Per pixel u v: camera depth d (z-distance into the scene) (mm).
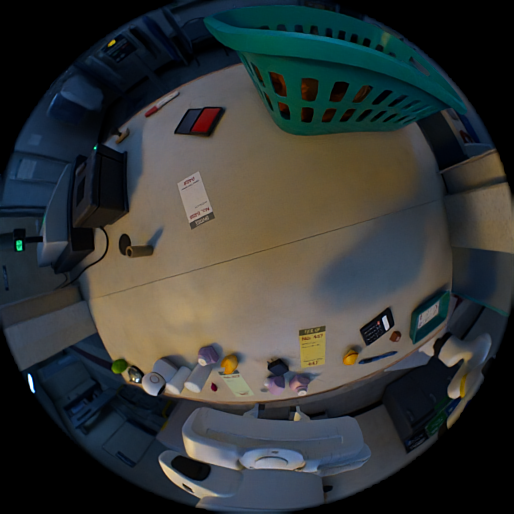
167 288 354
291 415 143
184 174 327
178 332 361
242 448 70
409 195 256
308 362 319
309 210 297
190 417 106
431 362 885
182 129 317
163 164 333
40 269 537
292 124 242
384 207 272
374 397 1170
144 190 346
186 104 313
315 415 1259
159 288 358
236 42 57
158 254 350
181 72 1199
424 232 255
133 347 402
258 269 320
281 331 323
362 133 261
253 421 118
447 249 239
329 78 99
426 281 261
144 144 339
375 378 1162
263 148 299
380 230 278
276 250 312
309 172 291
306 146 286
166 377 323
